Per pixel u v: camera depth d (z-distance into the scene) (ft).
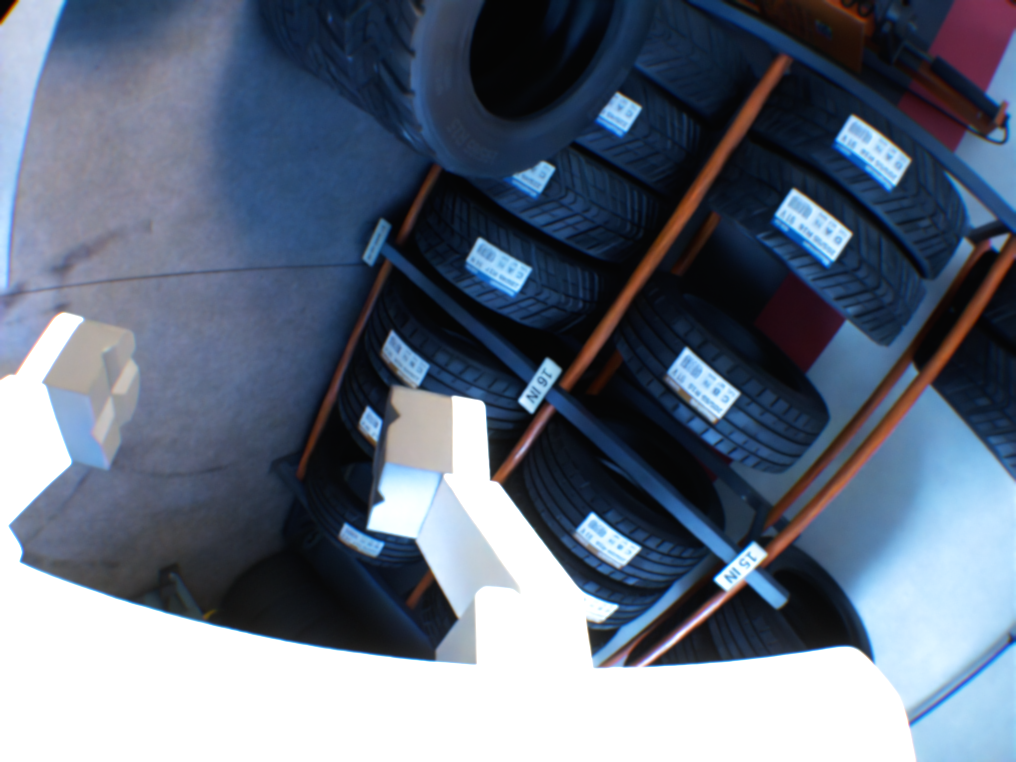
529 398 4.948
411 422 0.264
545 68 3.626
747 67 3.885
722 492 6.078
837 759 0.167
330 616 8.566
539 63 3.568
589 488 4.508
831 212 3.170
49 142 2.317
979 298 2.989
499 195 4.442
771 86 3.519
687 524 4.413
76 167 2.624
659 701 0.172
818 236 3.225
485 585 0.239
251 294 4.910
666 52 3.630
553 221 4.420
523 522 0.243
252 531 7.866
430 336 5.021
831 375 5.226
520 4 3.678
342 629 8.479
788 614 5.404
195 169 3.497
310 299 5.651
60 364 0.203
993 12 3.133
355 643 8.457
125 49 2.338
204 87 3.053
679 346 3.938
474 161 2.942
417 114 2.416
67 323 0.219
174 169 3.340
